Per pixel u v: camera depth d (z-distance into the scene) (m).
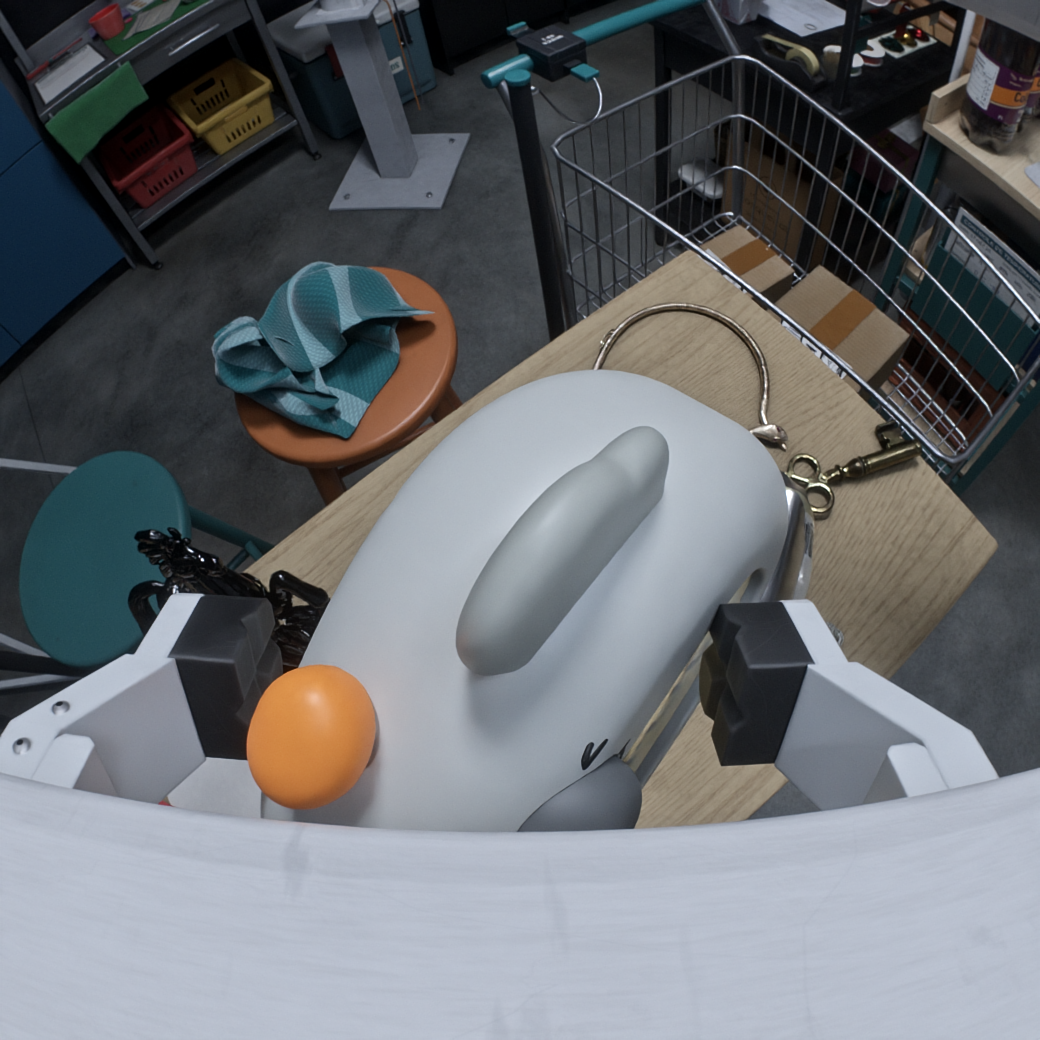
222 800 0.453
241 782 0.457
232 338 0.854
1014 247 1.018
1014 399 0.700
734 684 0.090
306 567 0.510
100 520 0.939
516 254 1.946
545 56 0.800
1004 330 1.000
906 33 1.090
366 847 0.052
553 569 0.066
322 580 0.504
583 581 0.075
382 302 0.945
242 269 2.107
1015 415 1.113
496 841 0.053
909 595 0.436
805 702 0.086
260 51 2.232
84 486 0.965
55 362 2.126
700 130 1.034
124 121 2.100
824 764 0.084
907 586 0.438
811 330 1.003
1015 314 0.952
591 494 0.067
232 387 0.885
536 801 0.083
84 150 1.602
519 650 0.072
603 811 0.084
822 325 1.004
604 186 0.843
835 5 1.193
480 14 2.187
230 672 0.086
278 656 0.105
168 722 0.085
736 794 0.410
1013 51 0.627
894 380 1.491
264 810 0.102
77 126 1.525
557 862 0.051
